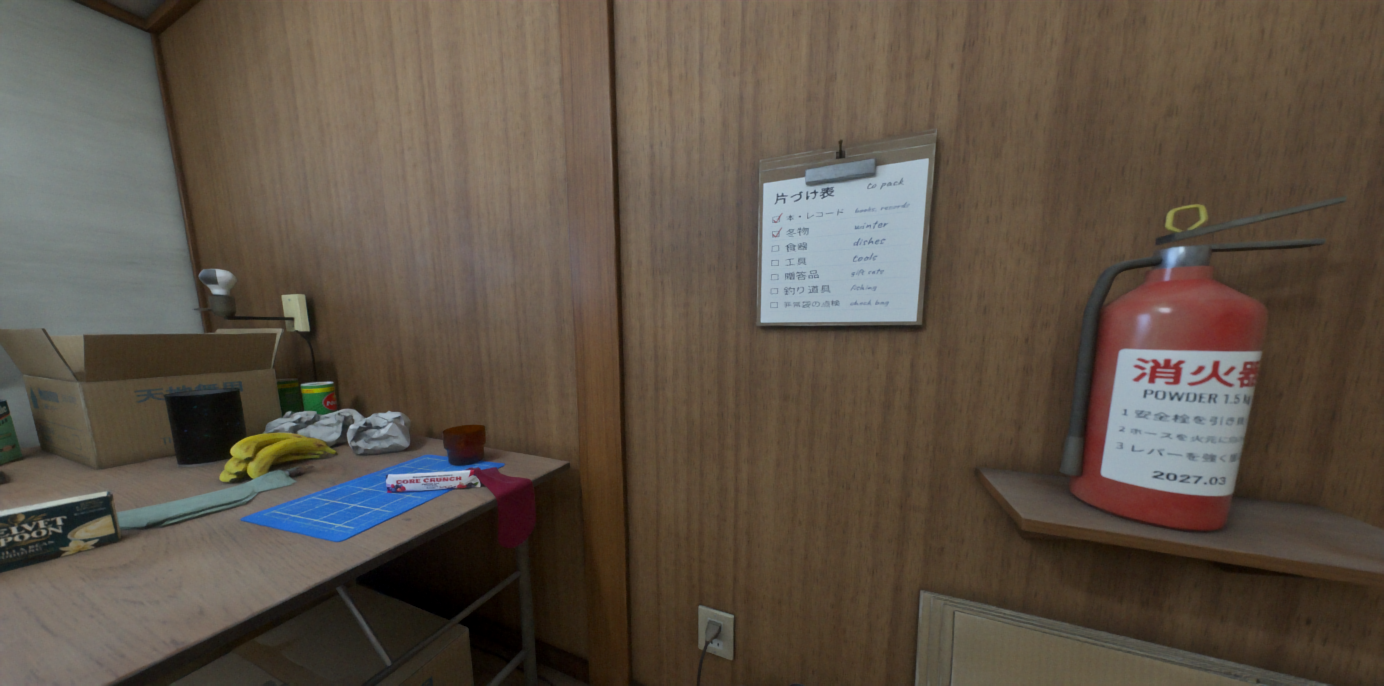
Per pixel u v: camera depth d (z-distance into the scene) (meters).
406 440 0.864
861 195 0.547
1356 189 0.387
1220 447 0.353
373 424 0.853
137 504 0.611
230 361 0.913
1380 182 0.381
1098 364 0.412
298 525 0.541
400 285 1.012
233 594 0.403
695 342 0.697
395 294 1.025
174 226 1.432
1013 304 0.508
